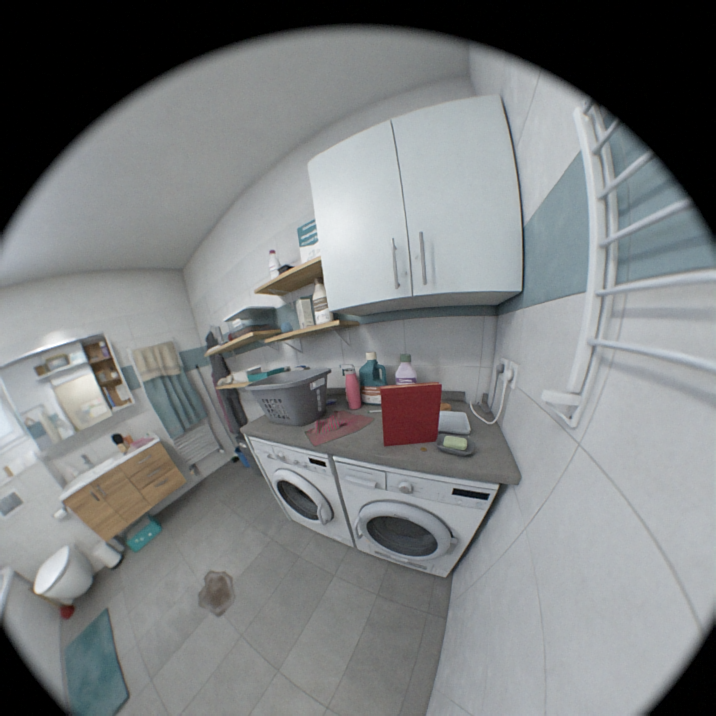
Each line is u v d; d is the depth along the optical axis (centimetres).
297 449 79.3
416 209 36.9
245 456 187.2
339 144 29.5
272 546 116.7
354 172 35.0
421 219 38.2
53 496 52.0
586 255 13.1
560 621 13.0
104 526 76.9
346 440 68.3
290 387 71.6
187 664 43.8
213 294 129.1
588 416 18.3
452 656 41.2
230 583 90.1
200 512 147.0
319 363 119.3
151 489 115.7
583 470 18.4
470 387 85.5
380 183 35.2
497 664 20.0
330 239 51.5
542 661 11.7
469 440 54.2
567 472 22.1
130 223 48.2
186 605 72.3
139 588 73.2
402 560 87.8
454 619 56.4
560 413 22.1
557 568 18.3
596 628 7.6
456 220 34.7
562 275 20.1
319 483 85.8
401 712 34.5
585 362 16.8
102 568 76.1
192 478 182.6
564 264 18.6
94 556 68.1
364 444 64.3
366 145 28.1
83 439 81.5
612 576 8.9
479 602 41.7
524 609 21.7
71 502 57.3
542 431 32.0
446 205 33.2
